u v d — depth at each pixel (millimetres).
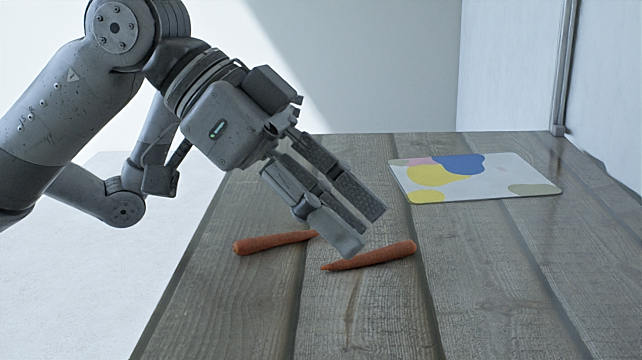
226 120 434
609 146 1350
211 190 3319
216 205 1249
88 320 2189
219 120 434
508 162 1428
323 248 1061
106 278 2466
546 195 1244
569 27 1530
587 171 1366
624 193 1244
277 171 441
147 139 1201
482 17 2971
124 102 492
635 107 1231
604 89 1391
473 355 777
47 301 2314
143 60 453
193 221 2953
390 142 1602
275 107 450
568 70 1569
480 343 799
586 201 1213
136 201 1239
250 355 791
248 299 916
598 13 1400
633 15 1215
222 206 1244
